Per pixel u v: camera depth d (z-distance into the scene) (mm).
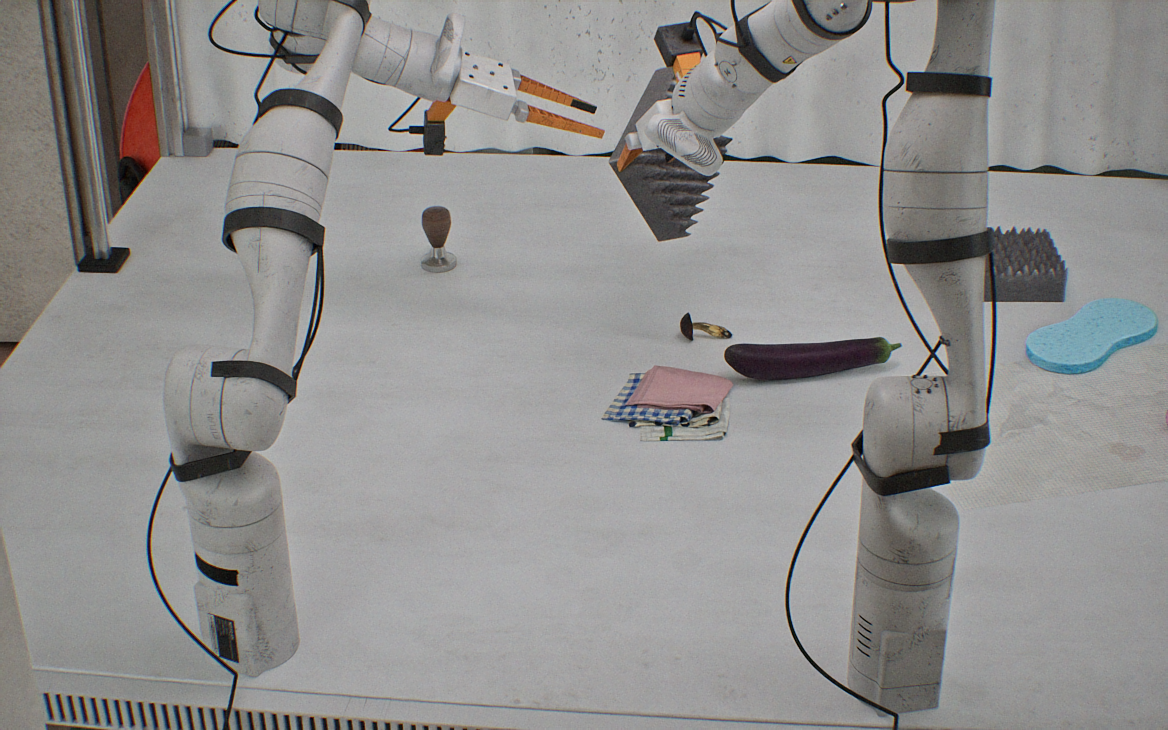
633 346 2355
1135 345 2332
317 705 1761
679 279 2514
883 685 1707
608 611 1879
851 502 2040
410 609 1887
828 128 2847
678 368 2279
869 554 1665
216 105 2949
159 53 2849
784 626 1850
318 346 2372
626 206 2720
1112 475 2071
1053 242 2491
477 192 2774
